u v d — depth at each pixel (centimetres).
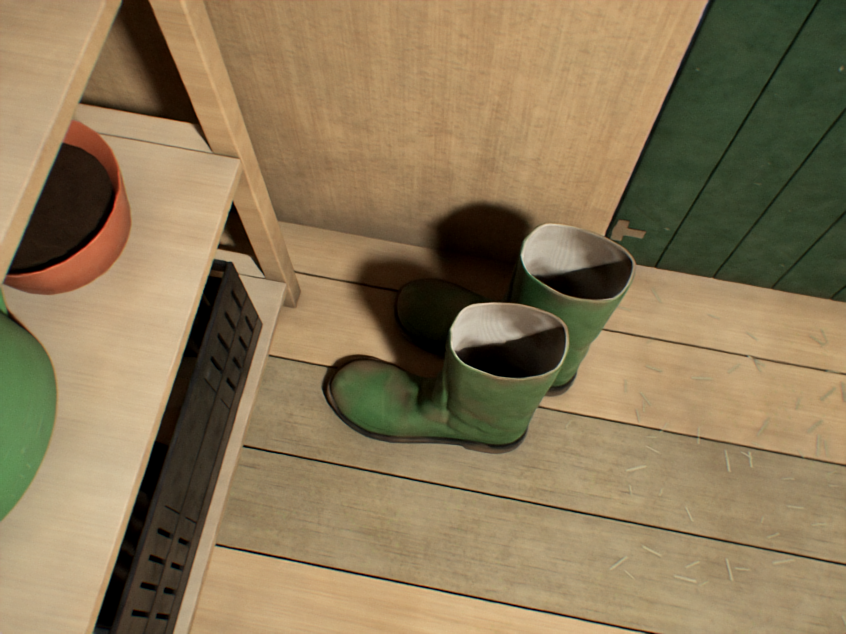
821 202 104.3
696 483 118.3
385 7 82.7
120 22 92.9
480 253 128.9
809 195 103.5
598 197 107.6
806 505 117.5
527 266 100.5
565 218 114.1
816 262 118.0
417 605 111.6
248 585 112.0
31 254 77.8
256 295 116.5
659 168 104.2
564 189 107.4
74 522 73.5
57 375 78.4
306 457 118.8
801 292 127.0
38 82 52.0
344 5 83.6
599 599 112.3
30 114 51.2
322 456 118.6
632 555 114.5
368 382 116.9
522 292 95.3
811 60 82.5
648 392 123.1
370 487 117.1
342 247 130.6
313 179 117.4
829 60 82.0
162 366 78.9
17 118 51.0
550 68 86.4
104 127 88.5
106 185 80.7
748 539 115.7
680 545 115.2
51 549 72.7
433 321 120.8
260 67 95.7
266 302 116.1
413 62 89.7
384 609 111.3
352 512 115.8
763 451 120.2
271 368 123.1
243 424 109.8
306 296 127.5
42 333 79.9
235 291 99.7
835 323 127.7
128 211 82.7
